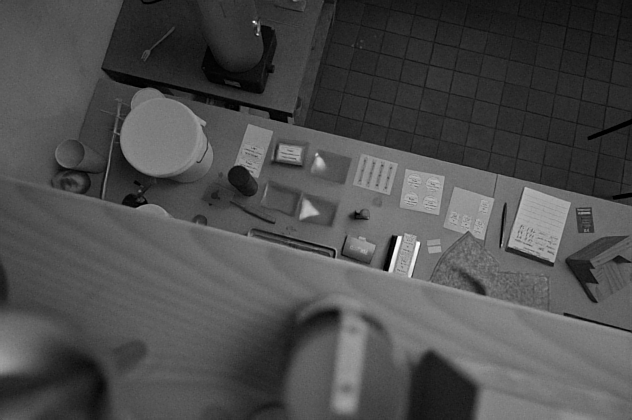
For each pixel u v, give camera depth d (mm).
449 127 1978
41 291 285
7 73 785
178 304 284
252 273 287
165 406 275
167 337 281
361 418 181
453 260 991
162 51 1074
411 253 951
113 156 1036
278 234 987
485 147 1964
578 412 199
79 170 956
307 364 184
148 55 1063
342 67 2020
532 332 281
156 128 847
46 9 842
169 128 847
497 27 2047
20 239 290
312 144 1040
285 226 1012
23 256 288
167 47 1076
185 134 845
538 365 278
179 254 288
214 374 278
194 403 275
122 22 1085
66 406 211
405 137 1971
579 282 993
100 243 289
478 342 280
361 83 2009
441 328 282
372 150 1038
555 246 998
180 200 1021
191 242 290
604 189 1937
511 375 249
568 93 2001
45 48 865
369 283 286
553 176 1945
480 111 1989
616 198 1909
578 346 280
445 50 2032
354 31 2045
